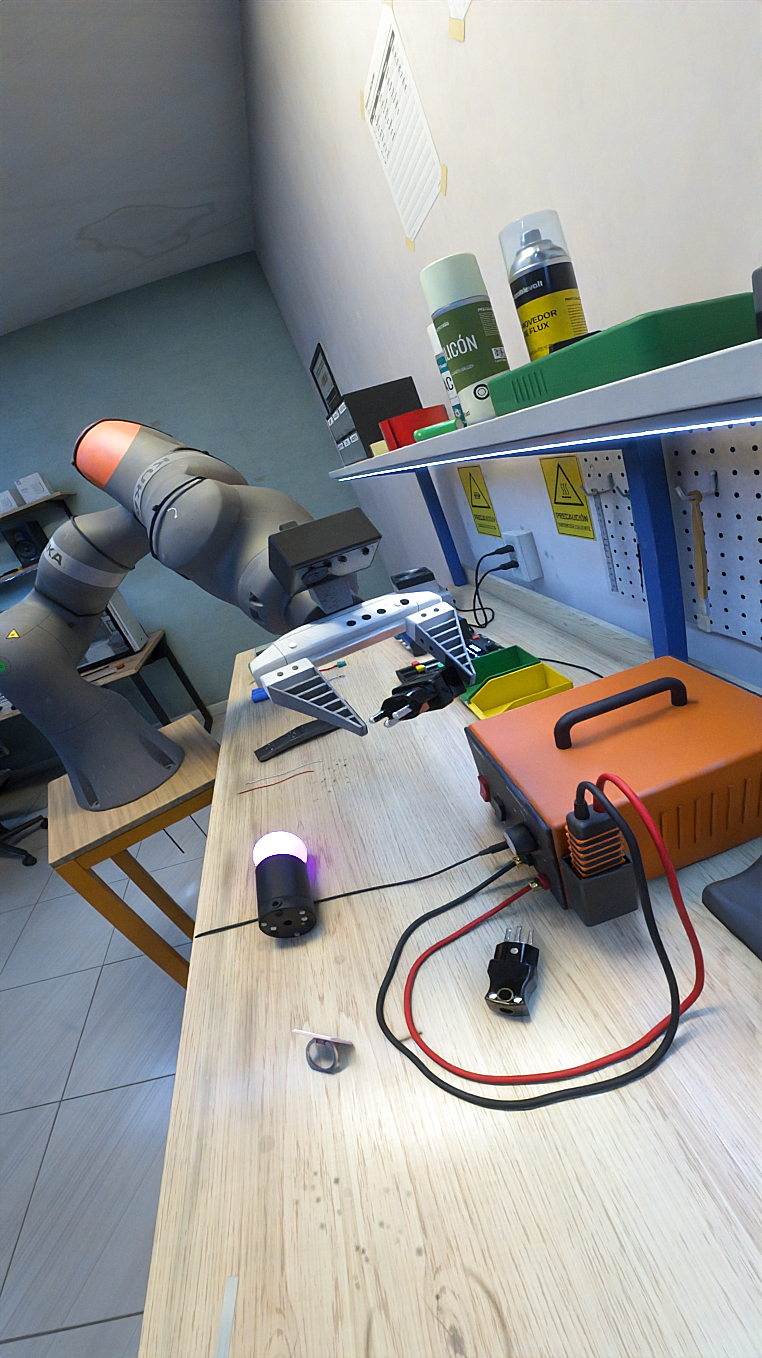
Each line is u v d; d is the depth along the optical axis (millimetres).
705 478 483
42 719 853
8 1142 1085
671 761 386
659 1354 187
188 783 931
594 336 267
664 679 435
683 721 425
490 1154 278
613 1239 226
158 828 892
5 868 2312
